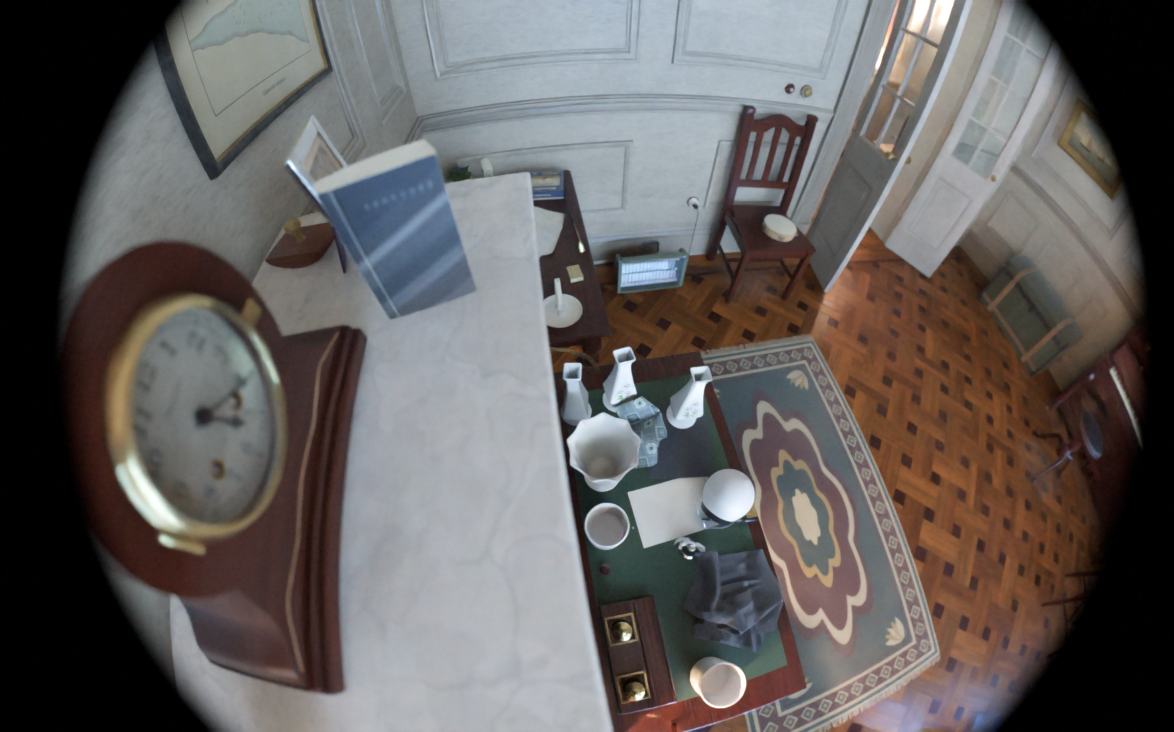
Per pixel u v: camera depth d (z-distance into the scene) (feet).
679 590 2.460
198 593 0.353
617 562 2.581
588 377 3.503
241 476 0.570
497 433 1.075
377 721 0.588
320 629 0.630
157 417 0.378
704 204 7.201
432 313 1.332
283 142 1.826
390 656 0.699
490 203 1.741
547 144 5.661
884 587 4.253
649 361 3.620
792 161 6.584
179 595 0.309
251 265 1.604
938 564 4.344
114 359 0.281
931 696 3.074
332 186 0.847
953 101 5.526
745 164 6.553
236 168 1.412
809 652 3.845
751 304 7.425
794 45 4.636
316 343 0.966
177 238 1.043
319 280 1.439
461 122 4.989
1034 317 6.194
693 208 7.280
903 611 3.989
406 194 0.963
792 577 4.485
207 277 0.526
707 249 8.221
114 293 0.290
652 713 1.938
